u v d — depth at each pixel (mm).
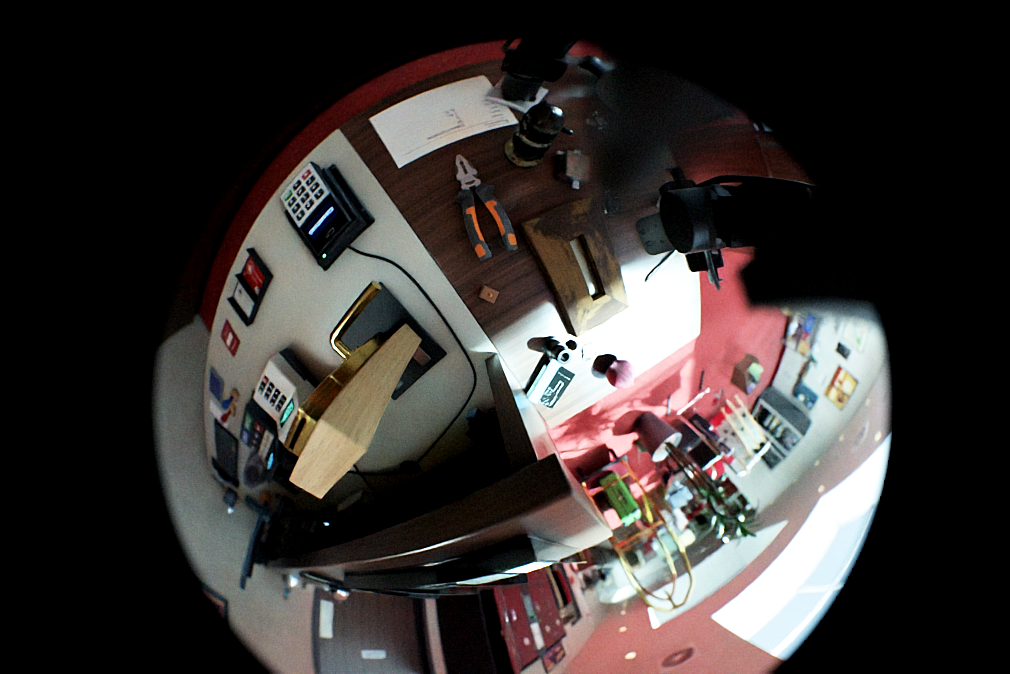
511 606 1407
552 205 247
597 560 5761
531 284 328
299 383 255
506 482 157
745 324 1602
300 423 113
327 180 106
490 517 141
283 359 226
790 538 998
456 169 175
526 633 1236
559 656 1714
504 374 316
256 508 414
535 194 231
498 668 864
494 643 1082
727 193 56
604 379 502
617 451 2260
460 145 152
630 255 322
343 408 121
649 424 1822
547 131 106
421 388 394
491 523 137
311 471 120
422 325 323
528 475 152
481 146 160
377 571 189
